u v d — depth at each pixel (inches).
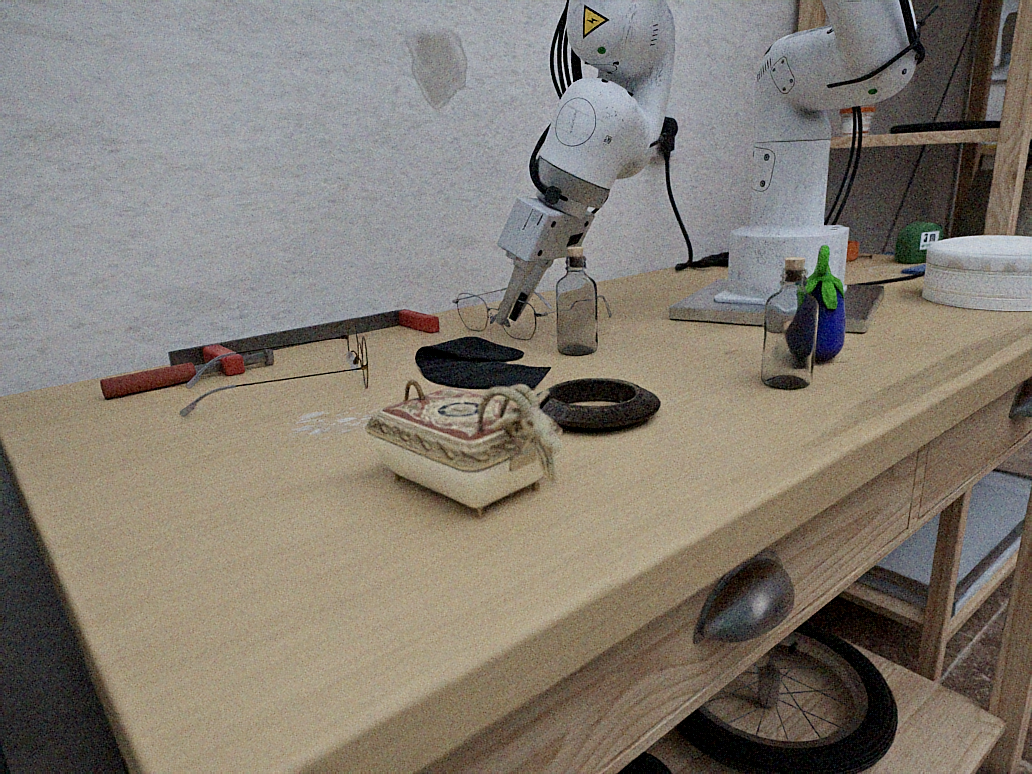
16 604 27.38
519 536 14.25
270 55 29.19
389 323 33.25
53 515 16.00
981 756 44.36
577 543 13.90
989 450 30.62
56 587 14.95
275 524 15.16
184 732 9.60
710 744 43.28
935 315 31.13
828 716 47.98
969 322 29.67
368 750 9.72
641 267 46.64
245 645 11.32
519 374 24.77
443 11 33.76
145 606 12.46
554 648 11.86
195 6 27.09
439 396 16.96
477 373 24.81
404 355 28.27
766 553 19.20
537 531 14.42
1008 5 139.94
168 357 29.07
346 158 32.18
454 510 15.44
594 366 25.68
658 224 46.84
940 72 68.75
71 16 24.73
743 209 52.61
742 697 49.97
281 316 31.76
